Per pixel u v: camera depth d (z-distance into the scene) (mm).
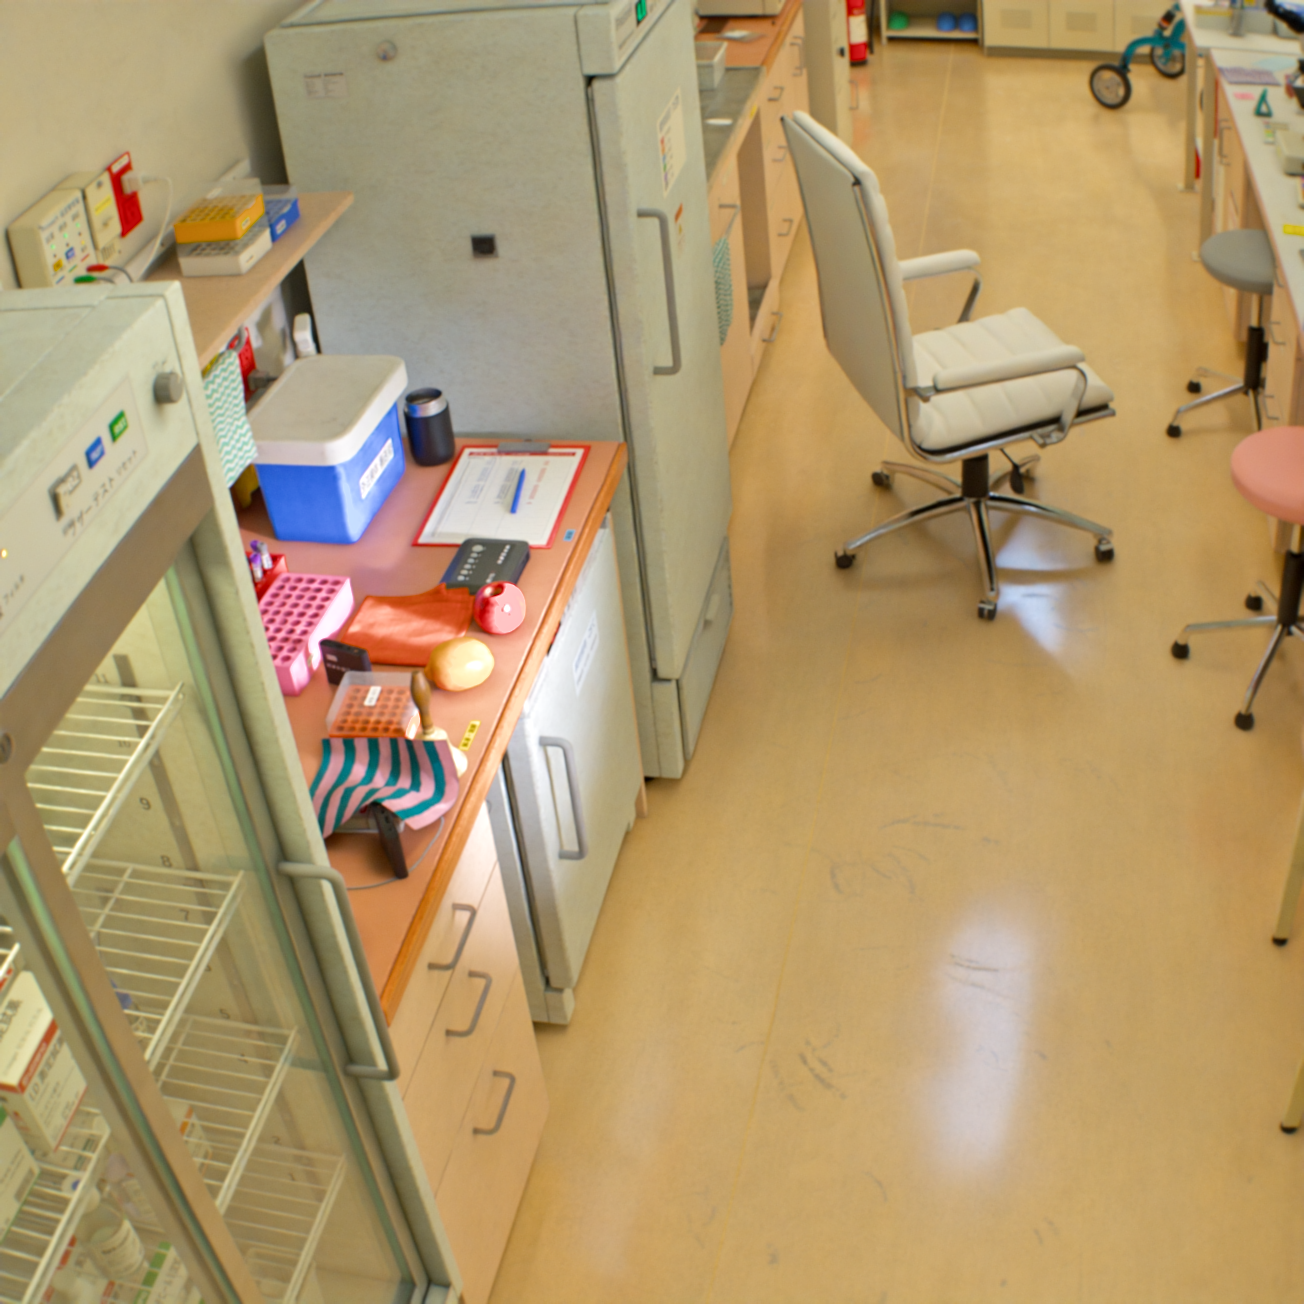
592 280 2833
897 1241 2559
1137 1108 2712
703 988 3056
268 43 2679
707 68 4503
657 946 3153
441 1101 2213
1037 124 6553
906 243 5636
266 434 2663
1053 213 5777
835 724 3628
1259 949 2966
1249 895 3081
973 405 3725
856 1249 2555
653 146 2870
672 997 3045
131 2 2398
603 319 2873
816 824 3382
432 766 2245
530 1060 2627
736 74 4654
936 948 3075
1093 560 4029
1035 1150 2672
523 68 2625
